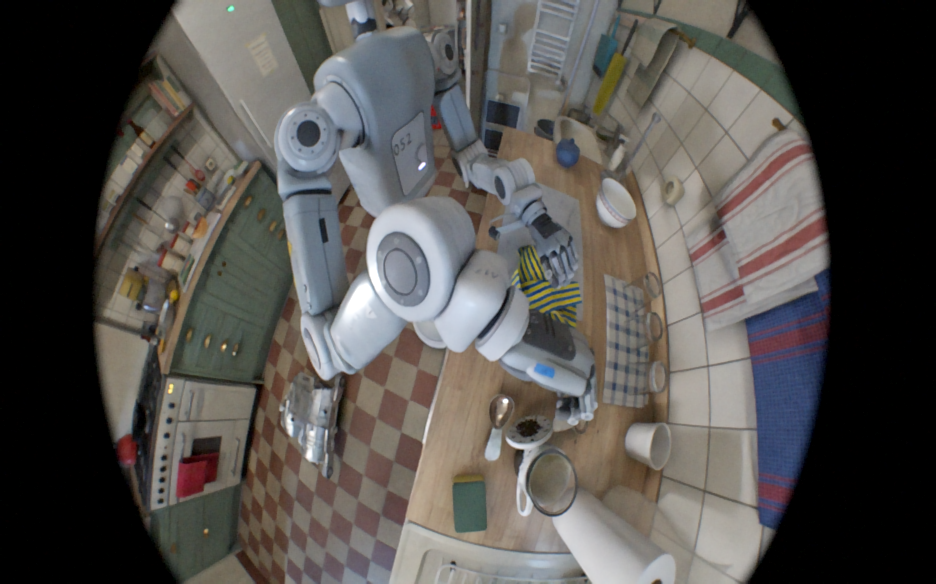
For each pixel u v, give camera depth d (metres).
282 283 1.262
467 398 0.352
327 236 0.190
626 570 0.084
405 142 0.276
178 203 0.425
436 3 1.864
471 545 0.249
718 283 0.179
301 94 0.849
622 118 0.582
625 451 0.289
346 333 0.147
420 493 0.289
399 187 0.326
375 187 0.294
